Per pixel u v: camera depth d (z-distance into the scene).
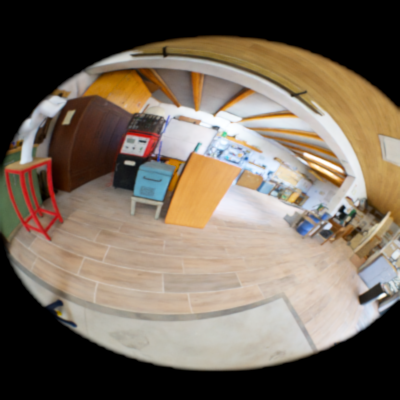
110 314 0.178
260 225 2.064
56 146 0.439
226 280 0.799
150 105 2.208
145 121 0.996
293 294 0.711
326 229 2.371
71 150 0.600
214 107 2.267
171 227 1.235
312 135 1.390
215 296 0.614
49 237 0.317
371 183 1.545
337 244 2.581
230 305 0.550
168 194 1.972
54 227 0.437
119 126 1.231
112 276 0.466
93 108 0.429
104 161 1.471
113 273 0.493
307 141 2.007
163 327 0.241
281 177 5.758
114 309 0.233
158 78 0.604
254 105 1.344
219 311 0.479
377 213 2.534
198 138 1.625
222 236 1.403
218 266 0.935
